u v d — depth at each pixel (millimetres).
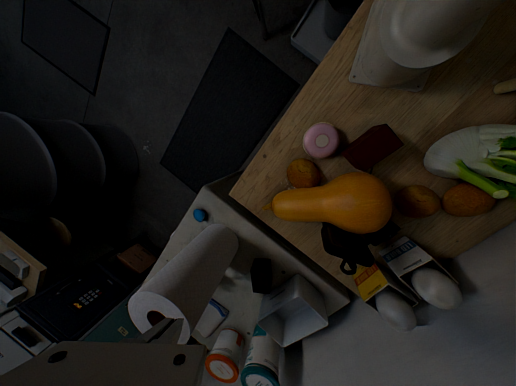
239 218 447
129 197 1641
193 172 1405
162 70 1242
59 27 1328
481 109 271
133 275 1452
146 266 1494
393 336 341
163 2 1121
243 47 1082
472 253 322
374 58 246
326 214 284
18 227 1424
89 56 1337
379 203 235
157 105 1324
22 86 1572
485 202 278
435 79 274
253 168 382
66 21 1301
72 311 1023
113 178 1353
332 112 318
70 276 1135
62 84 1468
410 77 249
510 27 242
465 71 264
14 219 1448
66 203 1652
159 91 1290
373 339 367
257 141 1221
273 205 338
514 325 234
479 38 251
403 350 314
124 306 1125
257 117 1176
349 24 280
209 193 448
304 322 438
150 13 1157
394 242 354
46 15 1325
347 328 432
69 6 1265
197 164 1377
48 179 971
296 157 355
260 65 1087
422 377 273
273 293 464
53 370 72
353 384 344
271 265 464
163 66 1233
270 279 447
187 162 1392
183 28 1136
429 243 341
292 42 991
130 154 1437
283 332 463
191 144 1342
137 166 1509
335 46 291
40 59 1451
